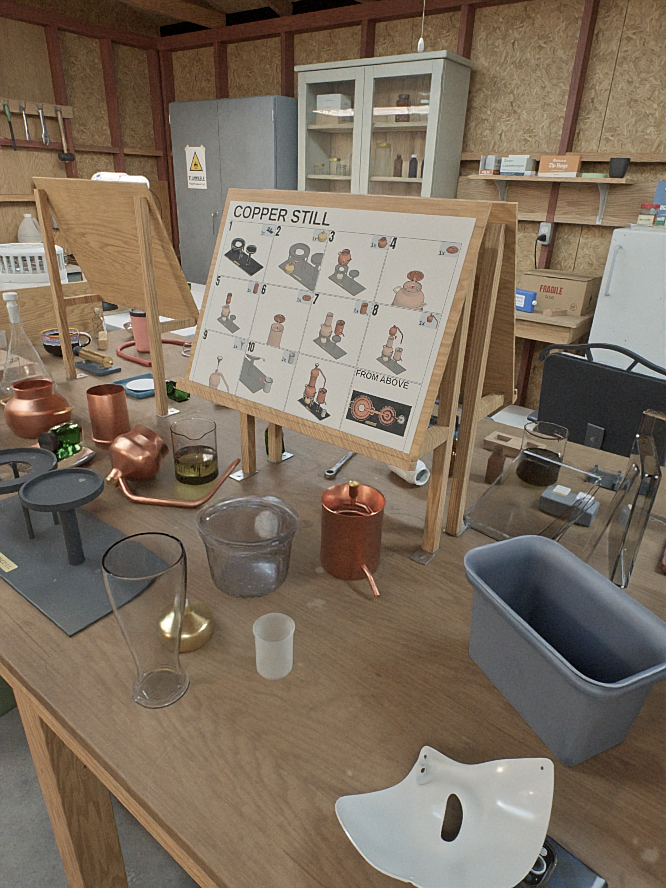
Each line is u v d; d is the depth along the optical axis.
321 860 0.475
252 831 0.494
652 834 0.504
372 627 0.726
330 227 0.782
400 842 0.483
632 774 0.555
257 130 3.237
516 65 2.822
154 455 1.010
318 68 3.041
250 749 0.565
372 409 0.731
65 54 3.704
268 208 0.847
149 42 4.034
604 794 0.536
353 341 0.752
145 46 4.019
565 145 2.725
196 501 0.967
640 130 2.601
